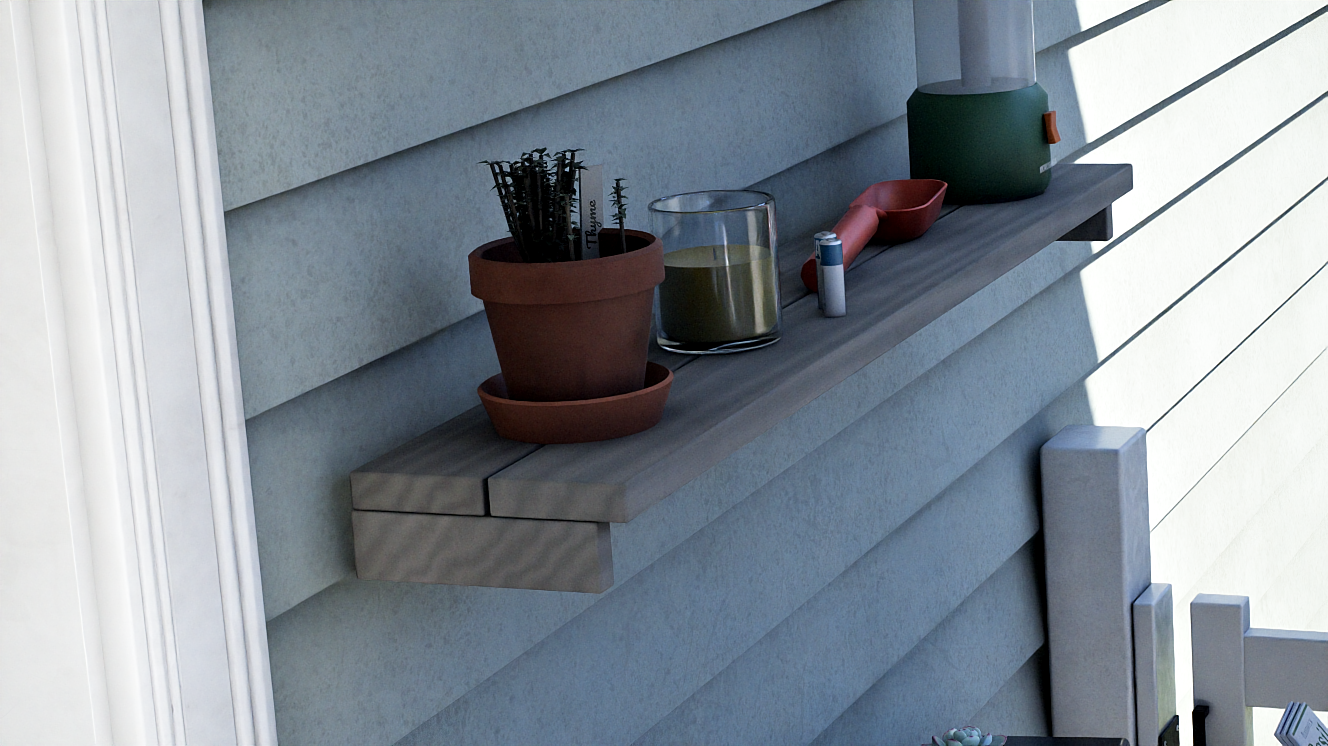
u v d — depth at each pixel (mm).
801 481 2375
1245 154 3666
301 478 1685
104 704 1497
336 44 1709
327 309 1698
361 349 1724
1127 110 3143
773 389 1818
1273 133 3796
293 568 1666
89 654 1484
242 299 1624
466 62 1839
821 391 1886
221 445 1551
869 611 2507
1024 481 2879
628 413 1723
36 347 1451
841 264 2000
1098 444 2872
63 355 1458
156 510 1501
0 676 1505
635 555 2069
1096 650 2903
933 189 2294
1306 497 3984
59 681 1491
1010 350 2839
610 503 1634
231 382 1556
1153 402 3270
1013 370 2839
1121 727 2910
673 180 2116
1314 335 3989
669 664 2133
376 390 1767
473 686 1856
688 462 1704
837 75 2408
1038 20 2869
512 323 1719
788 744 2333
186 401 1529
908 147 2575
